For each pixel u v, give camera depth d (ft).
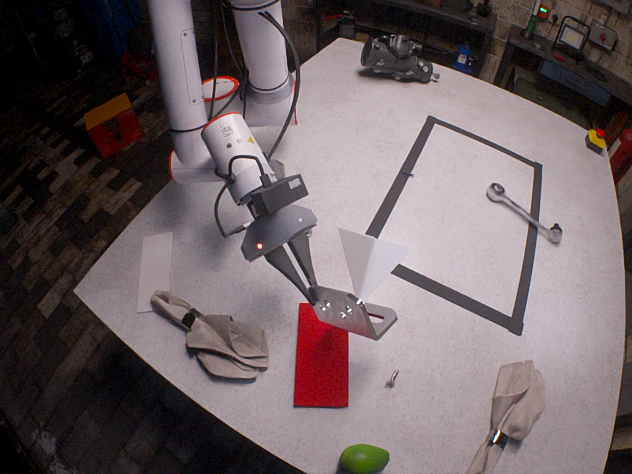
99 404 3.944
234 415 1.733
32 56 13.318
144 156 6.954
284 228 1.692
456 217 2.519
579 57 4.350
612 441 2.255
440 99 3.490
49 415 3.721
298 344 1.956
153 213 2.591
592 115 5.514
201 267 2.300
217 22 8.733
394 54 3.341
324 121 3.215
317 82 3.664
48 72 9.974
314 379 1.832
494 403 1.666
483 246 2.360
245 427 1.694
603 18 3.749
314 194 2.665
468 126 3.207
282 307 2.128
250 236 1.625
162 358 1.918
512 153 2.980
